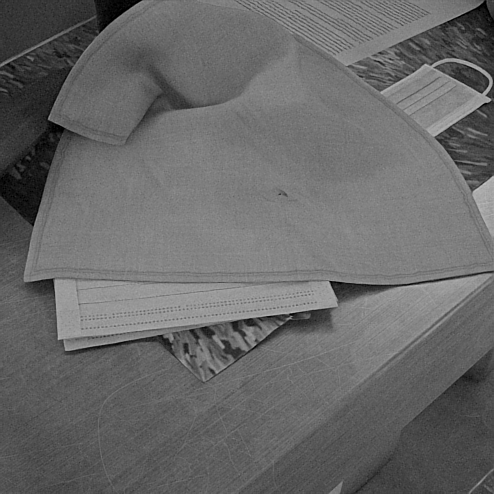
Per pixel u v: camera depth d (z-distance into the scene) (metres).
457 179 0.660
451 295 0.577
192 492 0.465
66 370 0.519
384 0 0.859
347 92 0.736
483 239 0.615
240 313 0.548
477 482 1.167
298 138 0.637
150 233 0.593
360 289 0.577
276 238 0.593
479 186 0.659
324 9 0.839
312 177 0.645
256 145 0.646
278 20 0.819
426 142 0.689
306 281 0.569
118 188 0.635
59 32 0.781
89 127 0.666
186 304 0.551
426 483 1.164
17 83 0.730
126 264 0.569
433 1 0.862
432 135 0.698
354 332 0.550
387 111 0.716
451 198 0.644
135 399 0.507
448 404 1.260
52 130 0.684
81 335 0.529
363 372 0.528
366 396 0.531
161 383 0.516
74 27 0.794
